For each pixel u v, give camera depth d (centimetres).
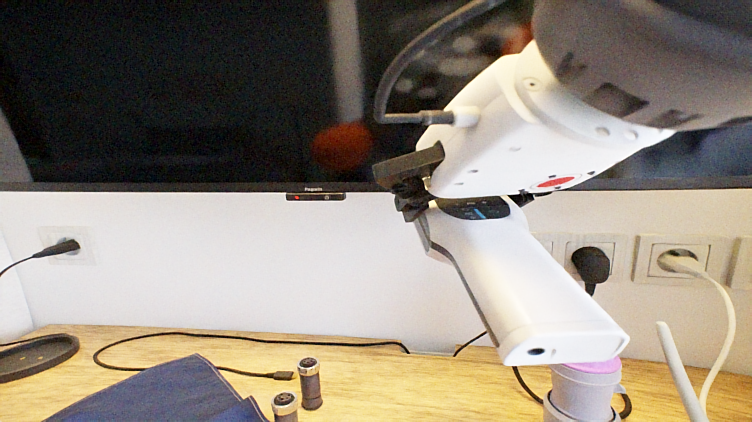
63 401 56.0
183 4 44.5
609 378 37.4
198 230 66.4
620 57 12.5
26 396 58.1
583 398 38.6
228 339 68.1
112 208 67.9
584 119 17.3
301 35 43.3
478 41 40.5
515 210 28.0
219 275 68.4
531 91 17.5
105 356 65.2
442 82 42.2
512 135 18.3
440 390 53.5
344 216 61.2
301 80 44.7
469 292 22.7
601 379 37.3
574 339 16.8
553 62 14.6
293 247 64.3
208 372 58.8
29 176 54.5
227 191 50.5
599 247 55.2
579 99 16.4
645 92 13.0
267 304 68.5
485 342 63.5
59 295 75.3
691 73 11.9
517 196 31.5
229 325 71.2
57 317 76.9
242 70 45.5
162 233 67.7
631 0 11.0
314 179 47.9
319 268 64.7
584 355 18.1
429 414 49.4
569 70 14.7
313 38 43.1
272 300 68.1
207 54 45.6
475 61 41.1
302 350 63.8
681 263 51.6
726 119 14.6
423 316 64.0
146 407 52.9
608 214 54.5
